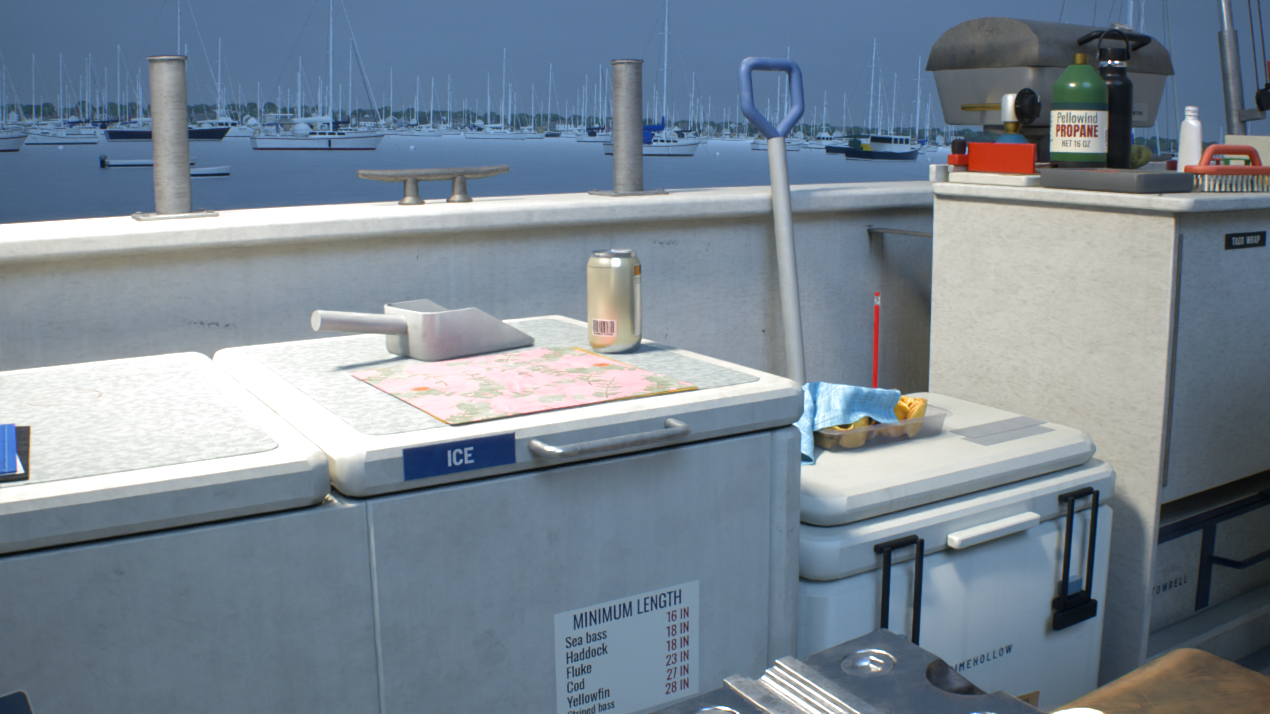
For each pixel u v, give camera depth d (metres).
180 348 1.582
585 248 1.892
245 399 1.204
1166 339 1.629
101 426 1.086
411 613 1.062
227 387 1.262
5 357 1.462
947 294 1.997
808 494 1.407
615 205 1.876
